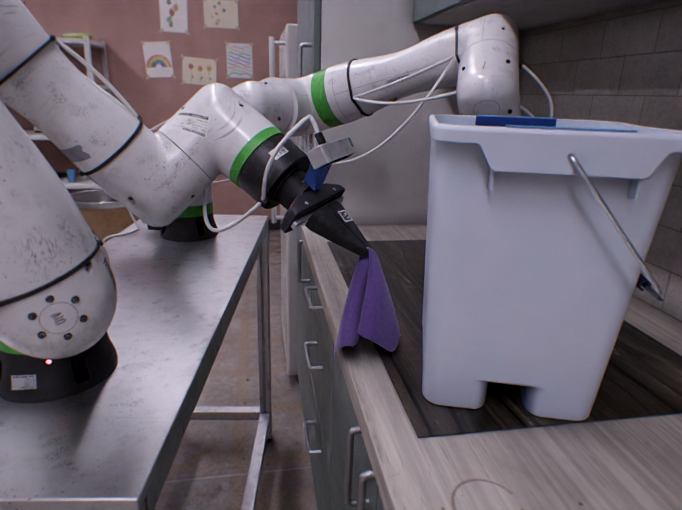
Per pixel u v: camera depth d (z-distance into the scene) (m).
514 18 1.151
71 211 0.467
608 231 0.497
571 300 0.528
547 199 0.495
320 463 1.327
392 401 0.611
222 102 0.684
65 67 0.583
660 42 0.892
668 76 0.876
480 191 0.502
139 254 1.200
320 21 1.251
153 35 4.026
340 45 1.275
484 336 0.559
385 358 0.706
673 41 0.864
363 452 0.746
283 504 1.578
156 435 0.578
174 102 4.210
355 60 1.013
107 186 0.649
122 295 0.961
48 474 0.514
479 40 0.842
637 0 0.904
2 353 0.625
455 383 0.586
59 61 0.577
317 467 1.406
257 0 4.080
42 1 3.821
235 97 0.701
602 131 0.461
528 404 0.593
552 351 0.553
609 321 0.530
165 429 0.588
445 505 0.458
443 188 0.513
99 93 0.617
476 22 0.878
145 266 1.121
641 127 0.573
